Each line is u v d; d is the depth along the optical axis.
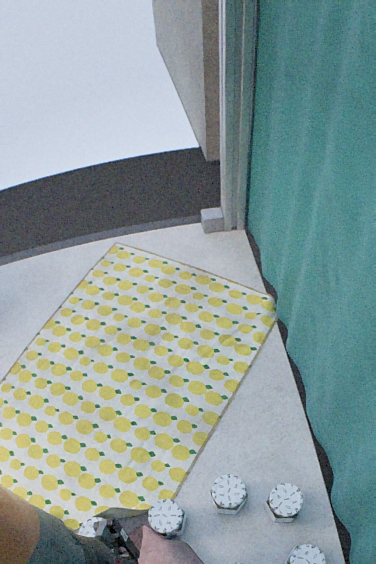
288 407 0.633
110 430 0.623
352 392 0.456
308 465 0.606
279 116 0.419
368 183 0.299
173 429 0.622
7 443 0.619
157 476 0.601
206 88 1.516
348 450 0.522
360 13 0.193
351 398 0.465
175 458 0.609
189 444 0.615
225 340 0.668
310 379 0.603
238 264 0.720
